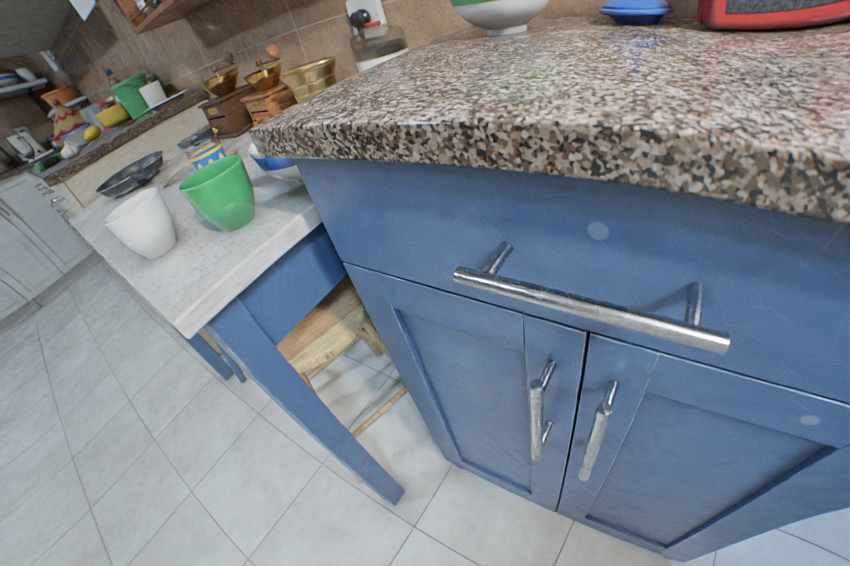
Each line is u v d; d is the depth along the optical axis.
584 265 0.234
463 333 0.393
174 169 0.790
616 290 0.233
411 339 0.475
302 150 0.278
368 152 0.241
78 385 1.428
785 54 0.205
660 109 0.154
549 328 0.297
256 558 0.789
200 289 0.350
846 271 0.136
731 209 0.156
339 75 0.767
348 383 1.164
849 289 0.139
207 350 1.185
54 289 2.272
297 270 0.482
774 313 0.174
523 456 0.559
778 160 0.115
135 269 0.429
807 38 0.230
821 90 0.147
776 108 0.139
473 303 0.332
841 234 0.128
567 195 0.207
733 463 0.291
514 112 0.181
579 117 0.161
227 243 0.411
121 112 1.239
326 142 0.257
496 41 0.371
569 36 0.332
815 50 0.201
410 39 0.623
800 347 0.175
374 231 0.338
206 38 0.898
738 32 0.279
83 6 0.898
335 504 0.877
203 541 0.833
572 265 0.240
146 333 1.612
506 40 0.366
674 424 0.303
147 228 0.399
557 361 0.322
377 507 0.854
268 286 0.448
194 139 0.908
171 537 0.848
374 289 0.417
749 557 0.570
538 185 0.213
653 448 0.348
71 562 0.821
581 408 0.354
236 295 0.373
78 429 1.217
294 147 0.281
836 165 0.103
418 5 0.568
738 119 0.135
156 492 0.964
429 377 0.532
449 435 0.662
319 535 0.820
